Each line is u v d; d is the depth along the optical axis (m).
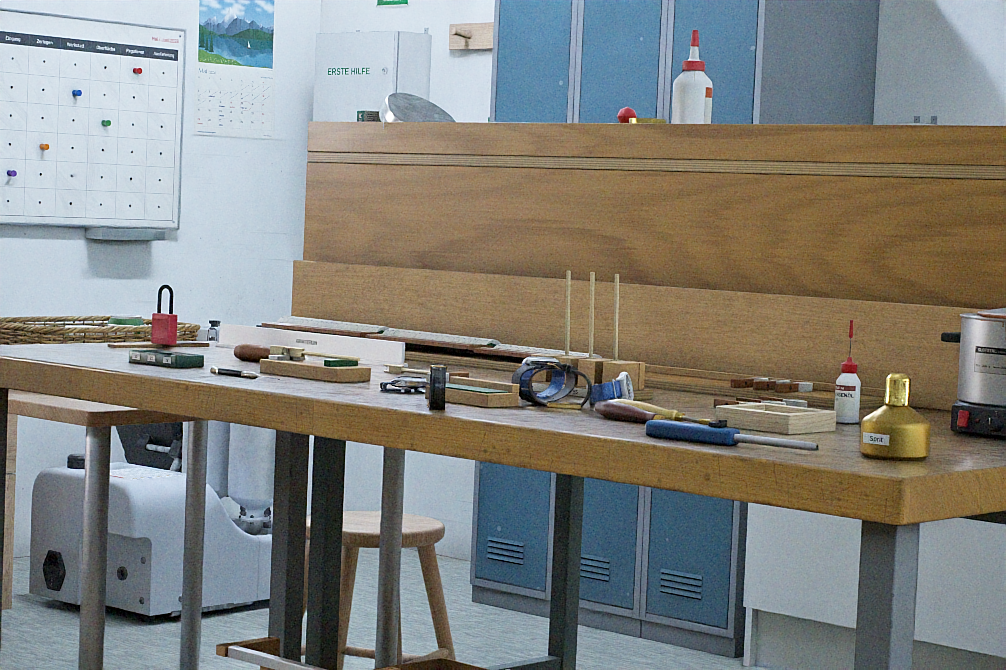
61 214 6.271
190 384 2.645
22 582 5.873
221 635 5.279
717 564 5.291
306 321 3.390
